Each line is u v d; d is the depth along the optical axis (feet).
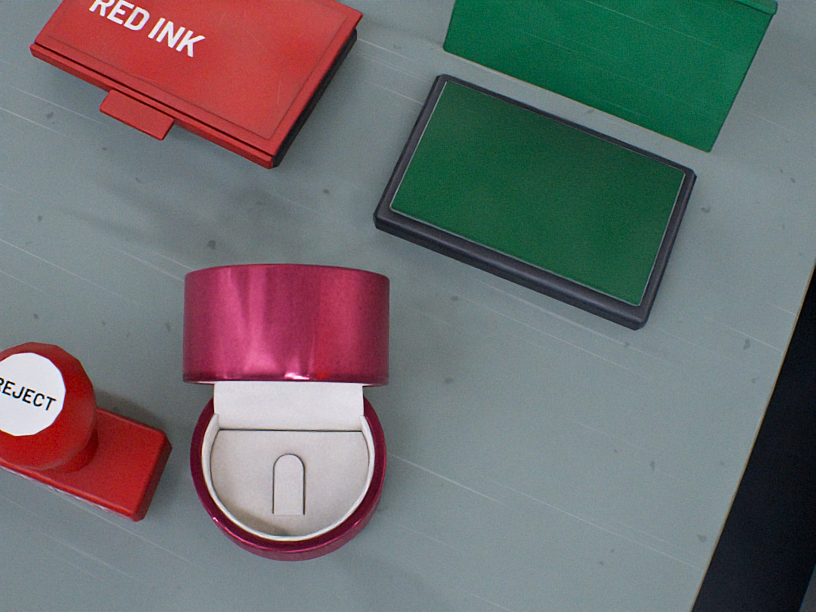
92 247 1.257
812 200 1.303
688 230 1.285
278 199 1.281
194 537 1.162
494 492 1.186
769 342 1.246
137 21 1.290
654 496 1.189
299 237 1.268
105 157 1.292
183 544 1.159
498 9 1.236
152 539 1.160
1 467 1.141
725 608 3.726
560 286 1.229
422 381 1.221
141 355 1.221
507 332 1.241
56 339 1.223
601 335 1.243
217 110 1.256
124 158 1.292
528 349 1.236
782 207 1.298
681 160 1.313
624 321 1.229
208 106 1.258
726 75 1.194
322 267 1.017
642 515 1.183
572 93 1.276
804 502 3.847
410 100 1.325
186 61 1.275
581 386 1.225
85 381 1.001
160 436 1.134
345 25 1.296
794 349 4.021
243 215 1.274
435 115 1.276
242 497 1.146
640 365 1.234
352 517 1.112
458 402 1.215
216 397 1.130
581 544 1.171
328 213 1.278
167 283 1.247
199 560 1.155
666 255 1.246
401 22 1.358
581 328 1.245
